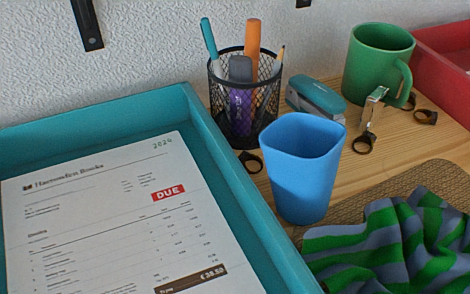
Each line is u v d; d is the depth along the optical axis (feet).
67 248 1.180
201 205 1.293
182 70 1.637
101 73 1.498
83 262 1.145
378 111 1.513
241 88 1.283
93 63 1.455
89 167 1.422
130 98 1.435
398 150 1.484
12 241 1.197
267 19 1.616
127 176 1.389
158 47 1.516
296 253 0.946
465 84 1.493
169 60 1.578
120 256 1.159
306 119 1.176
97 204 1.302
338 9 1.718
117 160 1.445
